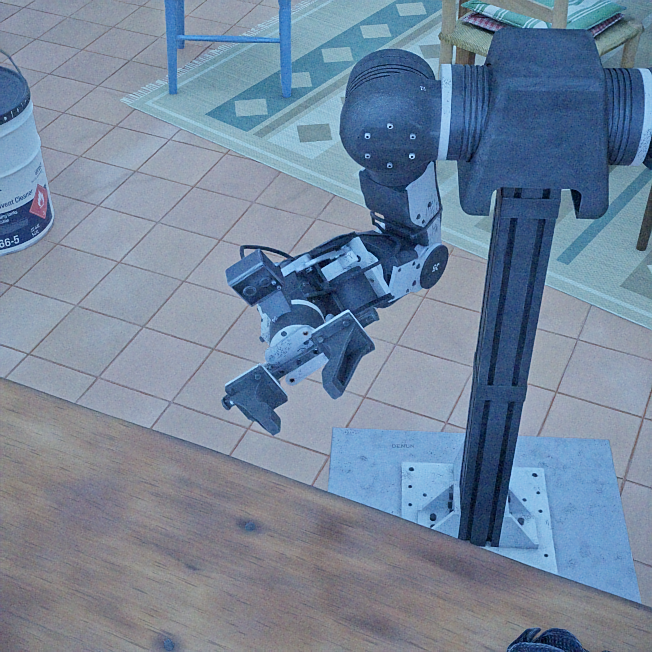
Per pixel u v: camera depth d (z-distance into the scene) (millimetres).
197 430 2340
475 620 1075
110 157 3202
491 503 1446
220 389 2438
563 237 2881
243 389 987
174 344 2557
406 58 1072
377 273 1165
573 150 1038
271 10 3989
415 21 3907
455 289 2715
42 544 1150
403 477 1607
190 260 2811
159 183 3094
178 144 3259
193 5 4023
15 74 2759
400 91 1028
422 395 2421
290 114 3392
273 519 1174
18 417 1295
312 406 2396
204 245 2862
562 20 2565
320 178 3107
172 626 1071
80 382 2457
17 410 1304
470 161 1077
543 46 1041
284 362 1000
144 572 1121
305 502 1192
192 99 3467
